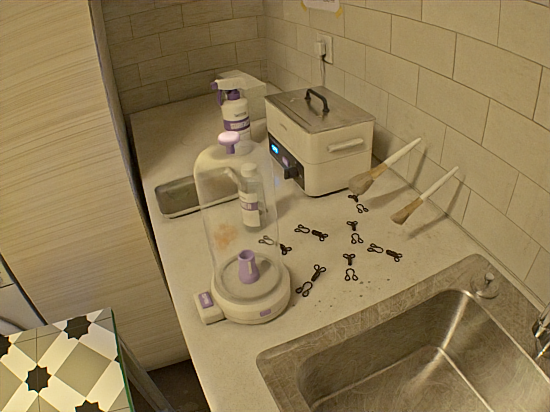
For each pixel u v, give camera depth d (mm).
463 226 748
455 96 660
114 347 756
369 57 881
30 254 898
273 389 500
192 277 694
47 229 886
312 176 827
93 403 635
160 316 1231
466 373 635
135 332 1226
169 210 861
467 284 625
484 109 600
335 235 766
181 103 1434
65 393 647
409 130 834
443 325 674
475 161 664
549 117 465
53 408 611
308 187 849
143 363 1337
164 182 968
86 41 690
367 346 608
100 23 926
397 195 862
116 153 869
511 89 523
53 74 694
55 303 1020
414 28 694
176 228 813
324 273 685
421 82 739
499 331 543
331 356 575
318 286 661
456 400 600
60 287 998
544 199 521
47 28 630
